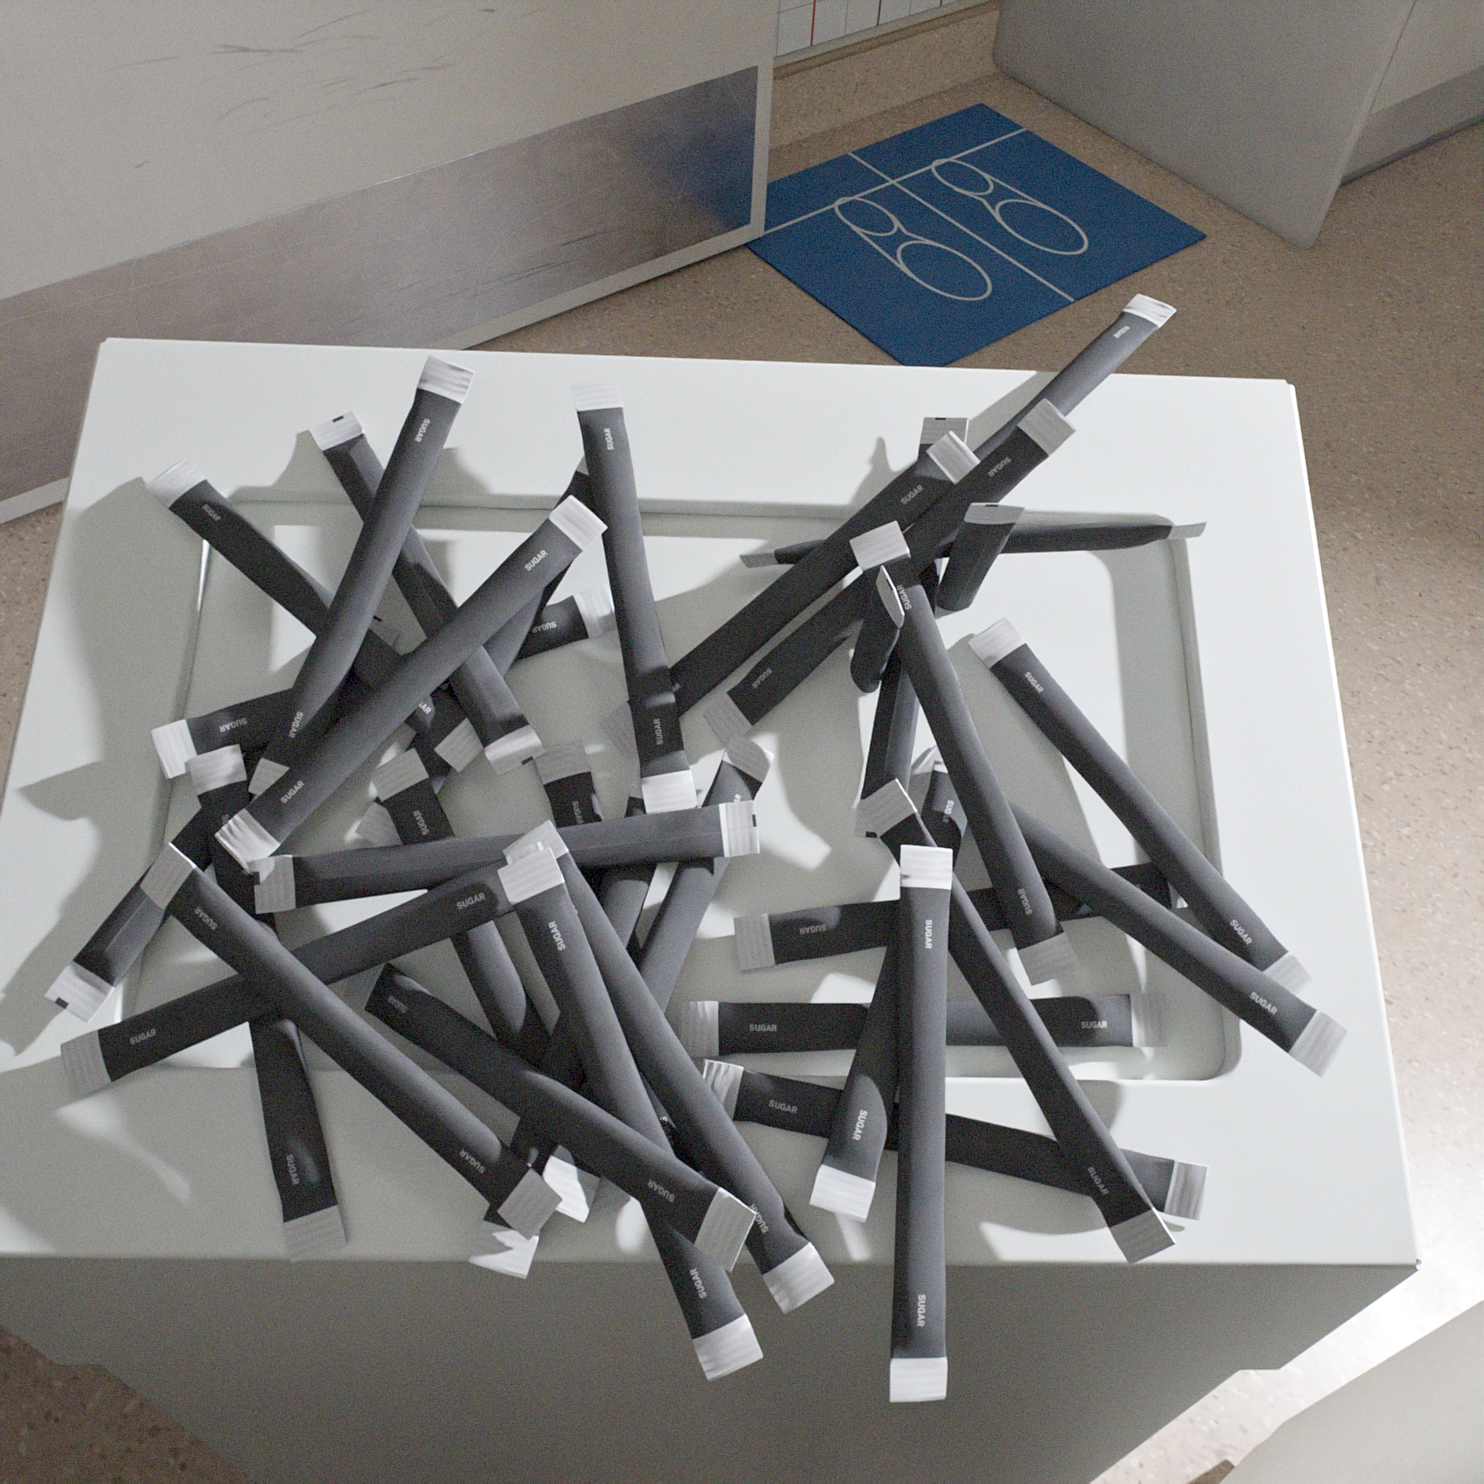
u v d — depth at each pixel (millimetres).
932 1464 465
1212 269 1458
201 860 300
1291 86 1416
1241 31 1434
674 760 310
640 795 309
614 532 323
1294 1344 335
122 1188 280
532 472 342
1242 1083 298
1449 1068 869
